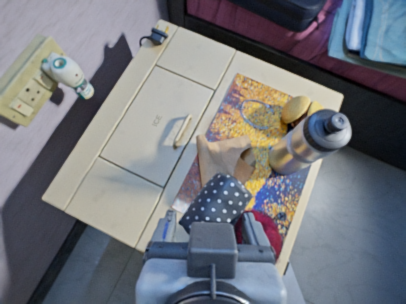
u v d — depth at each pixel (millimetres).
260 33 772
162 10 830
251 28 769
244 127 528
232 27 802
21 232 638
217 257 138
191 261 139
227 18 777
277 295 134
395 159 1038
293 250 993
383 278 976
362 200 1061
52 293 918
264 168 504
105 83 705
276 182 497
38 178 610
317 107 465
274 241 377
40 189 636
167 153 510
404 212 1053
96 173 491
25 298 802
